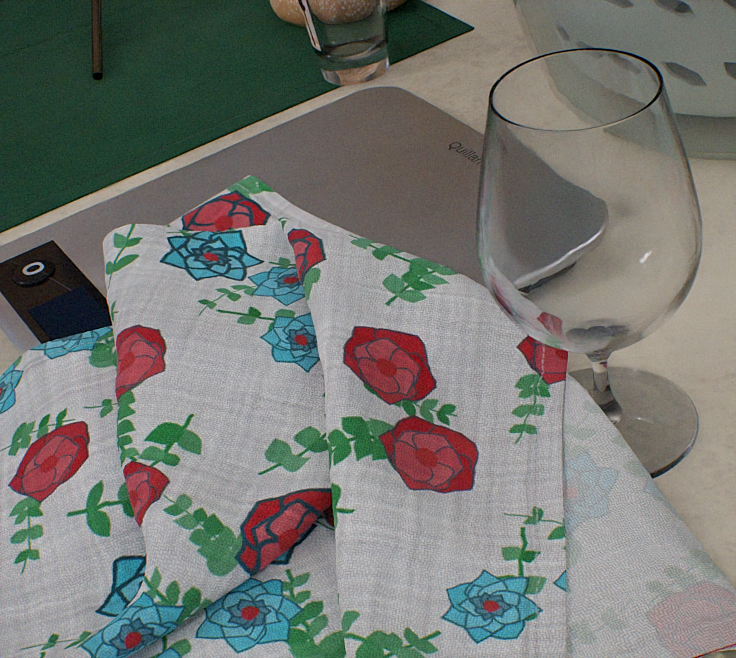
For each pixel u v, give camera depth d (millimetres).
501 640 427
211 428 498
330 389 494
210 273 564
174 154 715
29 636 468
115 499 493
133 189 655
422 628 432
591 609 433
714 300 556
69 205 694
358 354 506
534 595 440
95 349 556
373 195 618
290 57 780
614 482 470
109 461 500
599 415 489
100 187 701
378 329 519
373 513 458
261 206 614
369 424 484
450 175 620
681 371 526
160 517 461
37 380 551
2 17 889
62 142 744
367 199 616
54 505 500
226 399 506
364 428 482
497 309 528
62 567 487
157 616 446
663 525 455
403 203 609
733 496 472
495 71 732
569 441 487
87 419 524
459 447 494
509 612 436
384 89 693
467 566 451
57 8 886
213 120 737
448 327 523
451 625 434
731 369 522
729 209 602
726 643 416
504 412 504
